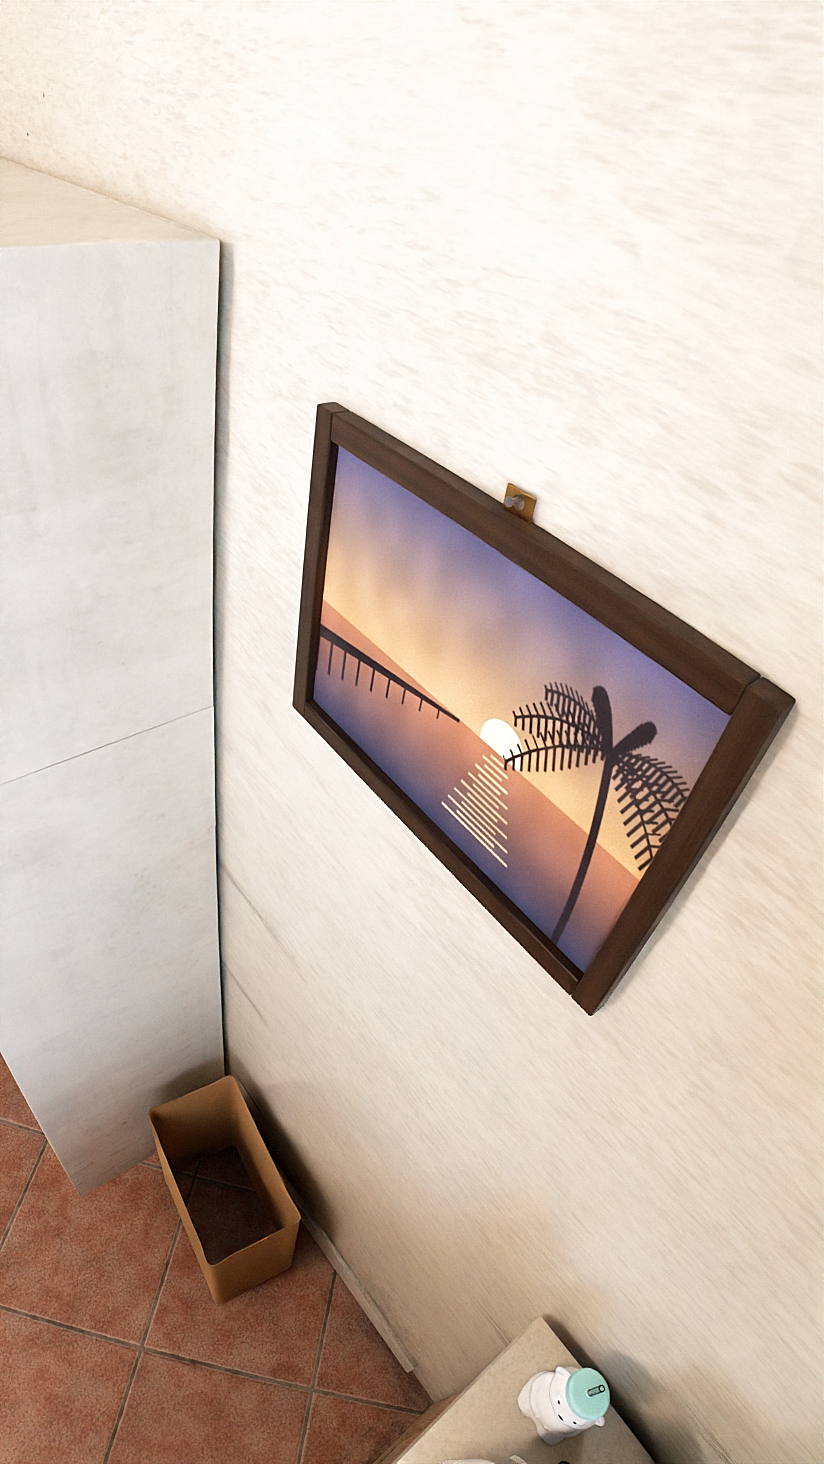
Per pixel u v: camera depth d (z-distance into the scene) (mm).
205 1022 1441
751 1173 500
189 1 554
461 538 516
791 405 326
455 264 448
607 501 426
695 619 407
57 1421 1279
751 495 357
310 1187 1487
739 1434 610
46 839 897
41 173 853
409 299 488
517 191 395
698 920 472
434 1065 837
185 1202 1614
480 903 627
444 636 565
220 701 965
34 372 581
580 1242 718
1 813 829
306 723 801
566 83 349
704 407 360
